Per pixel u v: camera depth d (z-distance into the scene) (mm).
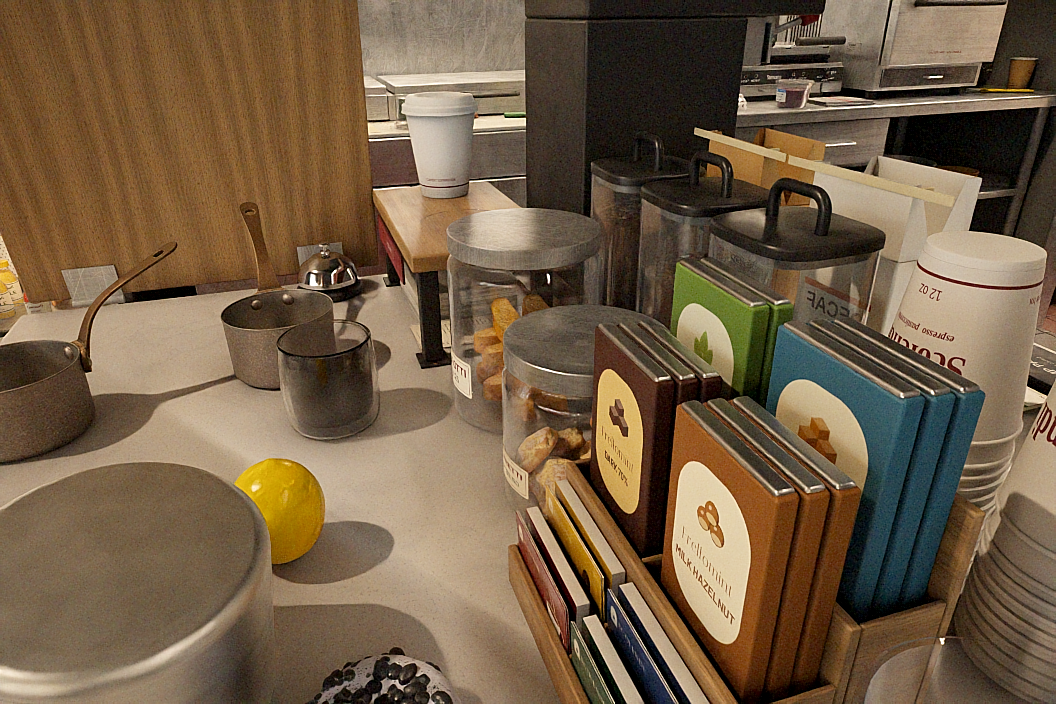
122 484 369
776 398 329
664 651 326
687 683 310
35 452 607
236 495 375
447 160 881
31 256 882
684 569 337
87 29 769
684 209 566
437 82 2195
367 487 568
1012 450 441
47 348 670
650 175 664
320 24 834
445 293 859
